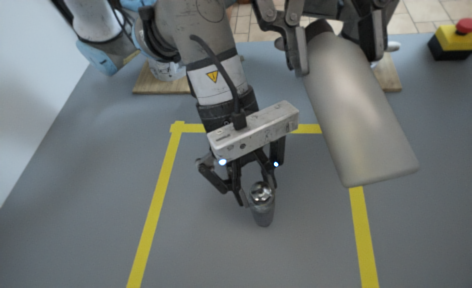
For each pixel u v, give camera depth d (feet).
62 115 2.088
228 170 1.026
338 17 1.534
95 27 1.324
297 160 1.549
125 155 1.764
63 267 1.399
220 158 0.662
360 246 1.241
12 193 1.727
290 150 1.594
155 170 1.660
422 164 1.421
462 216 1.249
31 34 1.854
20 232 1.555
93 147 1.847
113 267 1.359
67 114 2.086
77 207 1.593
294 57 0.597
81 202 1.609
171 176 1.617
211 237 1.371
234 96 0.588
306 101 1.792
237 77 0.790
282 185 1.474
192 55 0.734
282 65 2.031
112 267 1.360
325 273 1.201
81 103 2.136
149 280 1.298
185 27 0.693
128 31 1.538
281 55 2.099
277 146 1.022
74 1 1.166
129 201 1.563
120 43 1.476
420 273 1.147
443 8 6.189
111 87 2.194
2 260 1.473
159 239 1.406
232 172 0.966
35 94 1.899
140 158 1.731
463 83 1.681
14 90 1.744
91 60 1.558
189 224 1.428
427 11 6.205
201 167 0.914
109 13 1.338
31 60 1.860
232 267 1.274
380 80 1.751
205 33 0.697
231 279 1.245
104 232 1.476
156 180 1.617
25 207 1.650
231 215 1.421
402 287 1.129
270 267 1.249
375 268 1.182
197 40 0.640
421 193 1.337
